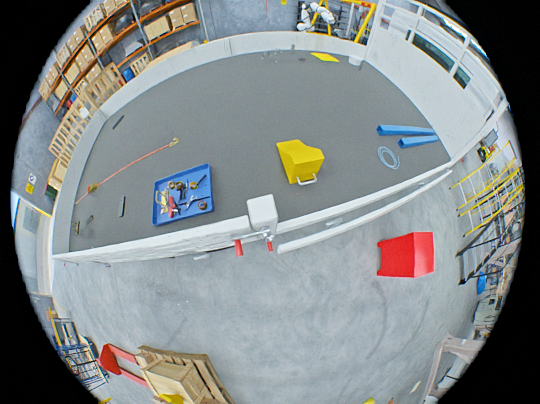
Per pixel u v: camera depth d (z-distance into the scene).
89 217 0.560
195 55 1.108
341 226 0.594
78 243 0.487
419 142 0.676
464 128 0.404
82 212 0.590
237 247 0.319
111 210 0.591
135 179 0.659
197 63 1.212
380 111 0.832
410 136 0.750
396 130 0.694
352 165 0.643
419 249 0.799
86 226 0.546
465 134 0.414
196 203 0.589
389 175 0.622
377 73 1.202
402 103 0.943
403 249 0.951
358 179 0.615
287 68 1.039
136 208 0.592
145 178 0.656
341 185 0.606
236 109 0.806
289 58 1.158
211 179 0.632
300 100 0.829
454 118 0.496
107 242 0.516
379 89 0.993
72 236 0.501
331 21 0.808
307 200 0.585
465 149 0.457
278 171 0.636
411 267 0.788
